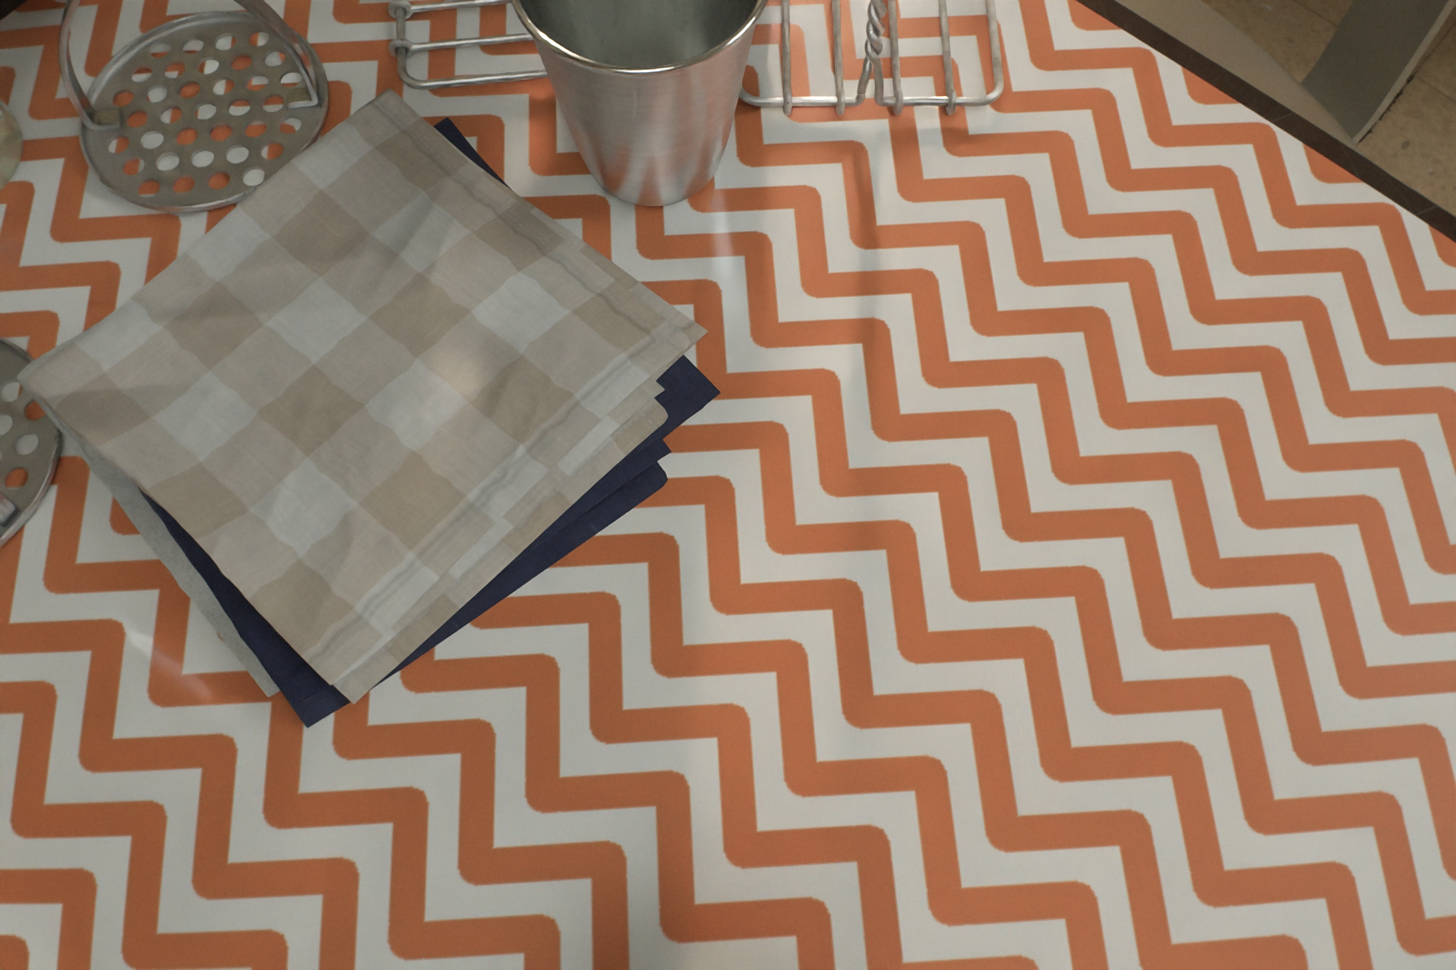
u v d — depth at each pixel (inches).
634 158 18.03
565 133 20.02
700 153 18.34
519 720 16.25
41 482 17.45
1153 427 18.02
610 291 18.60
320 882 15.42
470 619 16.72
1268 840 15.72
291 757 16.03
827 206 19.51
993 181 19.72
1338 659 16.67
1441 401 18.23
